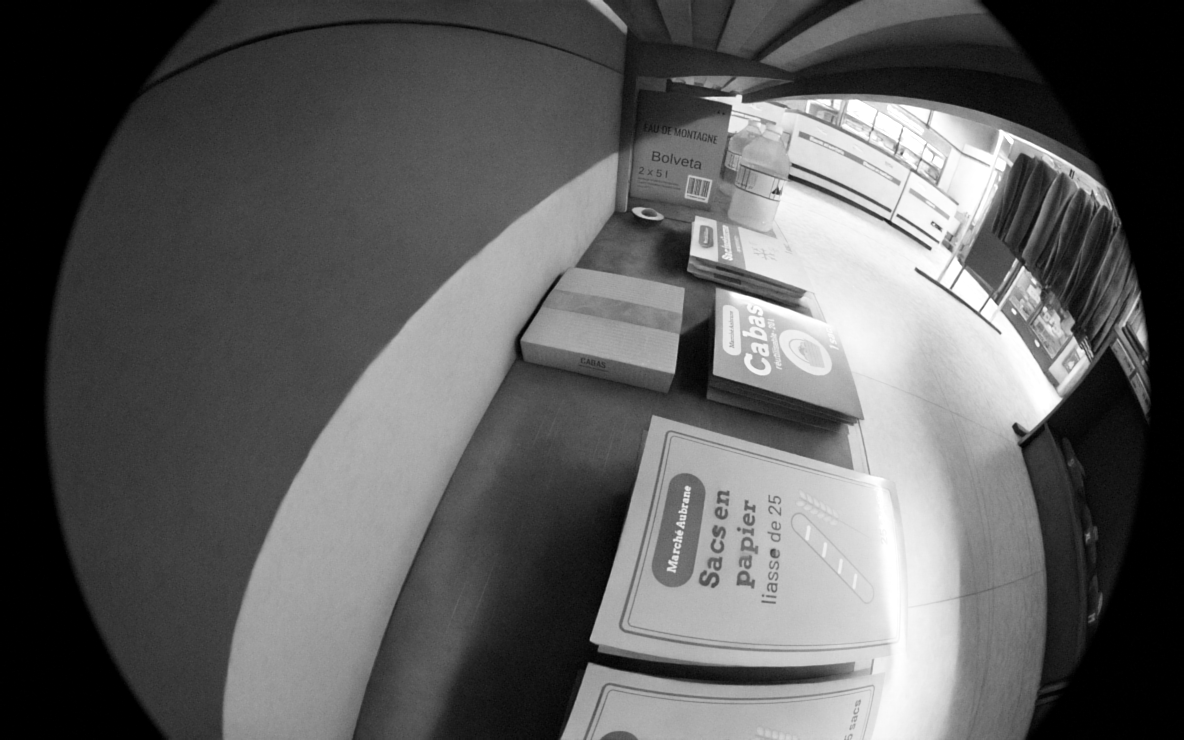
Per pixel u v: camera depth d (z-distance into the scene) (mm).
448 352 271
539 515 303
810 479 244
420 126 139
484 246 277
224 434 77
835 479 244
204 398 65
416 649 205
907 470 488
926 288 1229
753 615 170
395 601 230
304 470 133
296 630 108
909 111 2155
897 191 1929
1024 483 397
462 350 294
